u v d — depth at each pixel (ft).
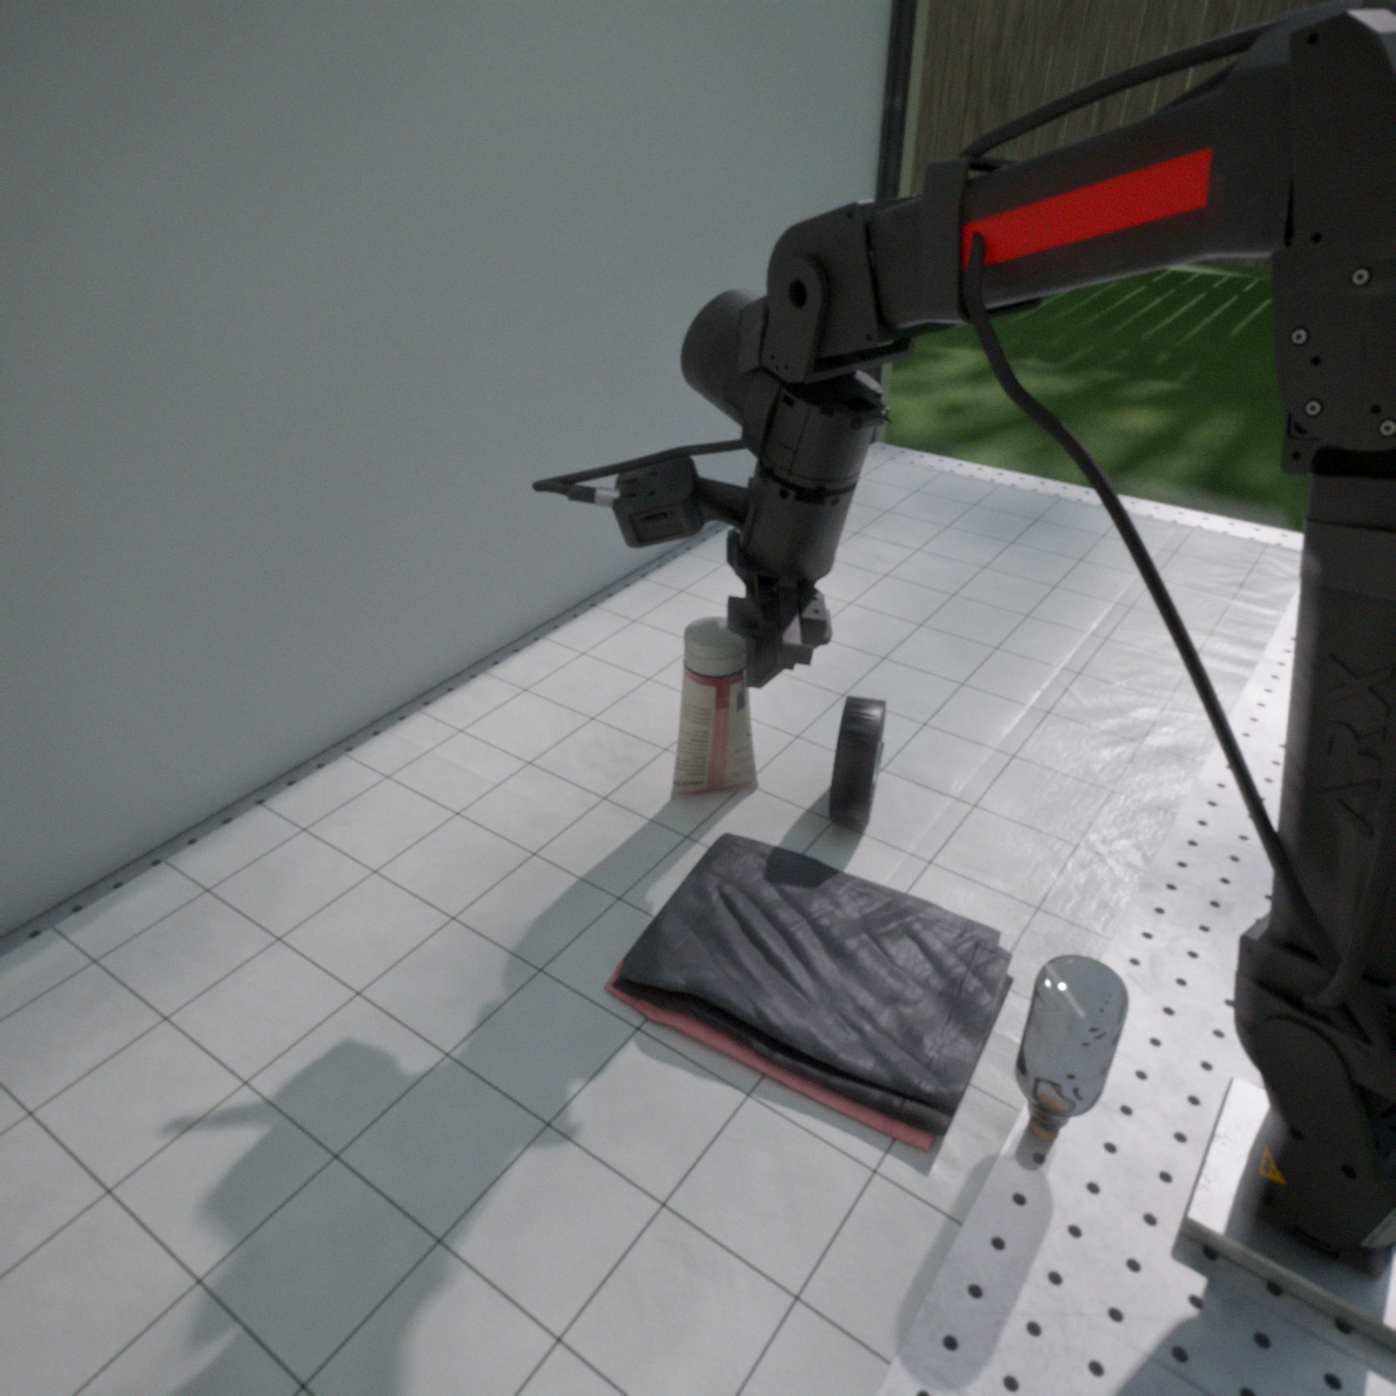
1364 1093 1.323
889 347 1.766
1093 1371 1.422
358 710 2.604
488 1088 1.753
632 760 2.519
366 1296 1.474
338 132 2.083
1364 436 1.037
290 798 2.400
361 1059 1.803
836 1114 1.711
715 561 3.433
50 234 1.734
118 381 1.892
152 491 2.005
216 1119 1.708
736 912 2.035
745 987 1.858
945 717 2.671
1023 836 2.286
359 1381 1.385
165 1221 1.567
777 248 1.640
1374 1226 1.427
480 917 2.083
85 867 2.142
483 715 2.681
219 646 2.228
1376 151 0.954
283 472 2.221
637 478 1.955
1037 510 3.778
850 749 2.155
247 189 1.972
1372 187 0.965
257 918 2.083
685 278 3.114
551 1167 1.634
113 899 2.130
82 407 1.857
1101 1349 1.419
